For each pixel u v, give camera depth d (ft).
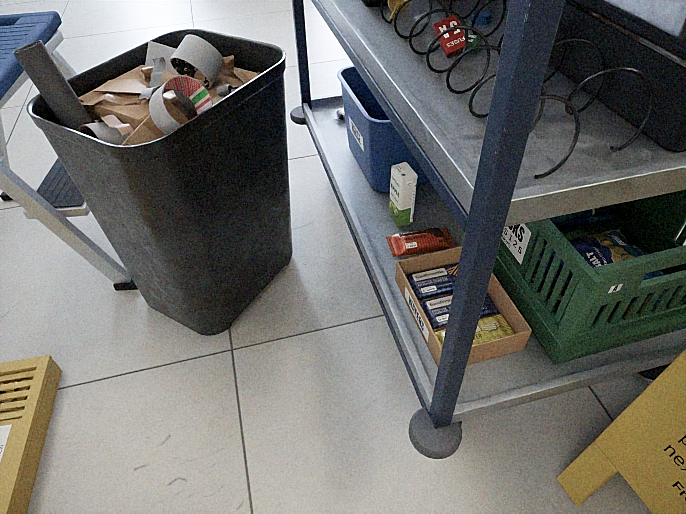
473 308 1.664
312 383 3.173
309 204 4.476
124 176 2.381
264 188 3.172
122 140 2.594
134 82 2.806
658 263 2.130
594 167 1.570
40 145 5.359
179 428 2.982
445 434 2.274
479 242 1.436
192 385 3.190
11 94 3.069
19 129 5.624
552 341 2.431
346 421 2.981
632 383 3.097
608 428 2.362
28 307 3.707
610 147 1.572
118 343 3.445
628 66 1.689
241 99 2.622
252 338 3.442
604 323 2.410
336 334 3.441
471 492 2.666
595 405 3.001
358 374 3.209
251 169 2.967
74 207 3.328
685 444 2.036
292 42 7.152
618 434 2.316
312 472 2.771
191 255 2.823
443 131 1.751
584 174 1.545
